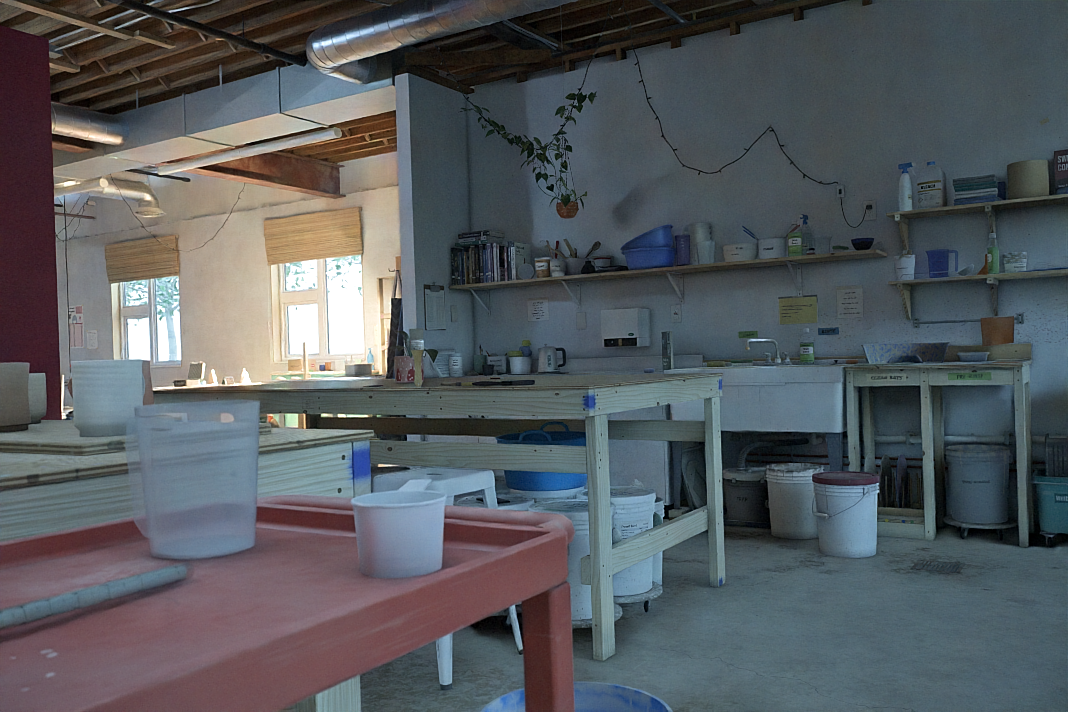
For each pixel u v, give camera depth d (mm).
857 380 4859
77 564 830
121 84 7745
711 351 5920
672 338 6063
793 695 2661
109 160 8475
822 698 2631
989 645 3041
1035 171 4733
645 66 6127
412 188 6351
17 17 6577
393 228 10753
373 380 4784
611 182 6280
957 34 5112
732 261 5587
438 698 2730
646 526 3515
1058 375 4884
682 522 3686
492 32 6499
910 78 5247
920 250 5237
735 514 5276
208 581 748
